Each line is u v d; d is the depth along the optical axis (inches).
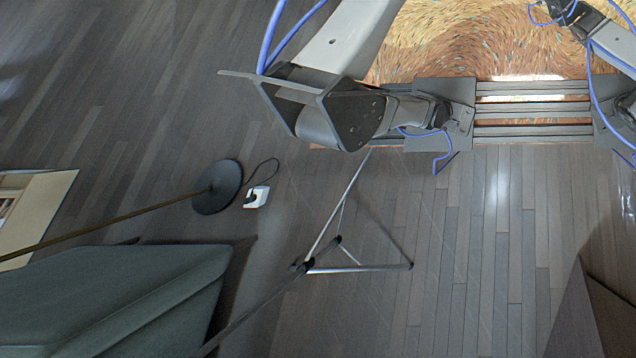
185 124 55.18
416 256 46.65
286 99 9.80
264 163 52.33
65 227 48.58
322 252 39.30
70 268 37.02
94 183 51.25
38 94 57.72
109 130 54.83
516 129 24.42
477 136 24.45
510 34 29.54
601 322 34.13
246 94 57.41
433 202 49.67
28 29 63.53
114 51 61.30
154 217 49.08
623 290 44.72
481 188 50.48
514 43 29.14
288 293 44.86
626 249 46.81
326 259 46.57
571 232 47.79
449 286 45.07
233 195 49.74
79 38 62.58
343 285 45.21
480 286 45.06
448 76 27.82
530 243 47.22
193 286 37.23
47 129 54.99
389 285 45.17
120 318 30.67
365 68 10.82
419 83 25.85
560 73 27.86
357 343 42.48
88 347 28.42
